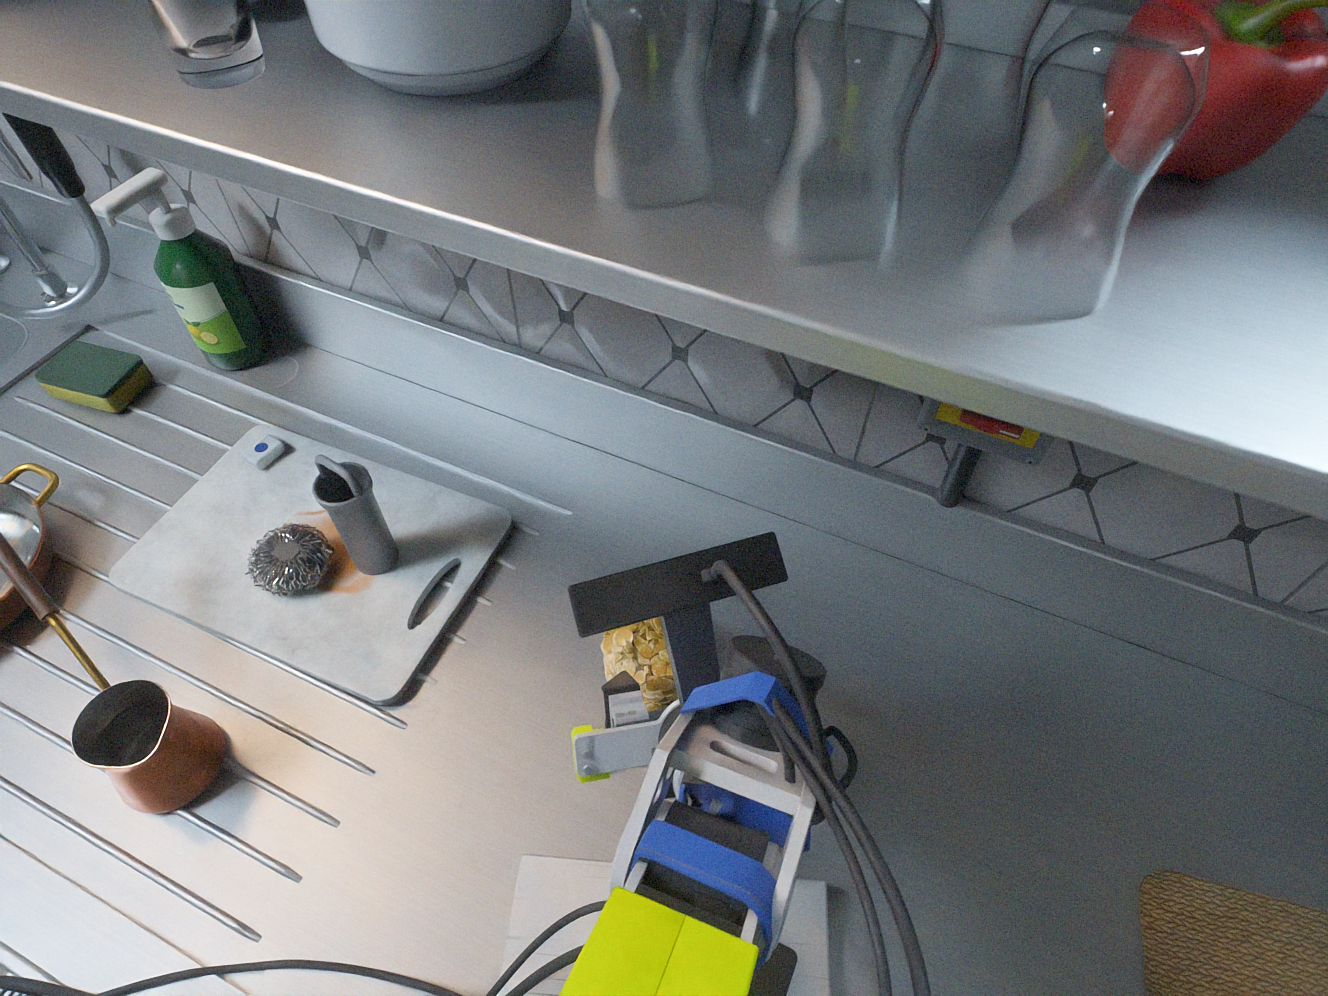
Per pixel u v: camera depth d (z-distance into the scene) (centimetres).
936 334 30.8
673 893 37.5
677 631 47.1
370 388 93.6
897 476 73.1
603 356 79.3
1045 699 70.7
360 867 62.0
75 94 41.7
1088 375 29.4
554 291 75.7
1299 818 64.7
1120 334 30.8
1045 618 75.6
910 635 74.5
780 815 42.9
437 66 39.1
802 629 74.8
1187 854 63.0
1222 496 60.8
